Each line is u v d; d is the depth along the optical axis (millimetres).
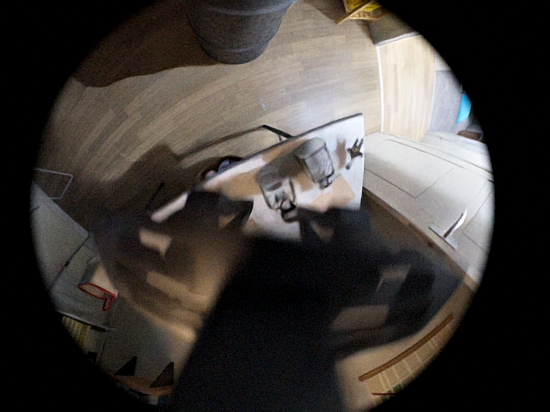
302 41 572
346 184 349
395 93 834
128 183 873
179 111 710
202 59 559
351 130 263
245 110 807
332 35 546
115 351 493
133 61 438
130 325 660
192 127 793
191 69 579
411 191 485
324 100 842
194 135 827
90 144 603
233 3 178
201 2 169
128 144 718
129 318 714
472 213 257
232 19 243
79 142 557
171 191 1020
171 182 977
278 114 863
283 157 275
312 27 512
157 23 350
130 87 522
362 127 262
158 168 886
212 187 69
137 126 675
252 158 265
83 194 770
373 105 898
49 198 566
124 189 888
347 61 666
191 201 66
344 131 262
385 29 414
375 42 540
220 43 392
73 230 825
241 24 271
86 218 899
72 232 808
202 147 889
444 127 1161
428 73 680
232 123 841
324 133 258
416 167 566
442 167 470
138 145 747
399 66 669
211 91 690
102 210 918
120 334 607
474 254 186
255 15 226
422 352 181
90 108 480
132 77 492
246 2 177
